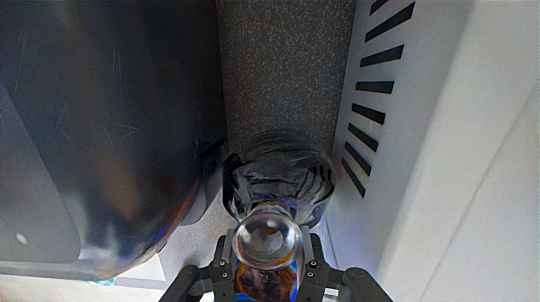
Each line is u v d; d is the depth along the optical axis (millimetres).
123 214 143
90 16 105
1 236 175
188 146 199
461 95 90
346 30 256
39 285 2643
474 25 81
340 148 264
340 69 275
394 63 138
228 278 143
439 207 113
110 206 139
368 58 185
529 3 74
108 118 121
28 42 98
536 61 80
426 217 117
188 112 196
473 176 103
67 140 118
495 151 96
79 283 2361
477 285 128
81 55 105
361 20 212
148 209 157
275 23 269
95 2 105
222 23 283
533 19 76
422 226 120
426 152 104
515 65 82
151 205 158
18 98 107
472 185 104
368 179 169
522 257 115
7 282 2847
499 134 93
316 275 132
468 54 84
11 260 191
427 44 105
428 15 106
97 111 116
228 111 334
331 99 293
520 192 101
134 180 143
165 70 157
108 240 152
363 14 207
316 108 302
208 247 487
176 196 184
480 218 111
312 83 289
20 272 218
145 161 146
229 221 436
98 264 168
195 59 210
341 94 287
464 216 112
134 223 151
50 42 99
